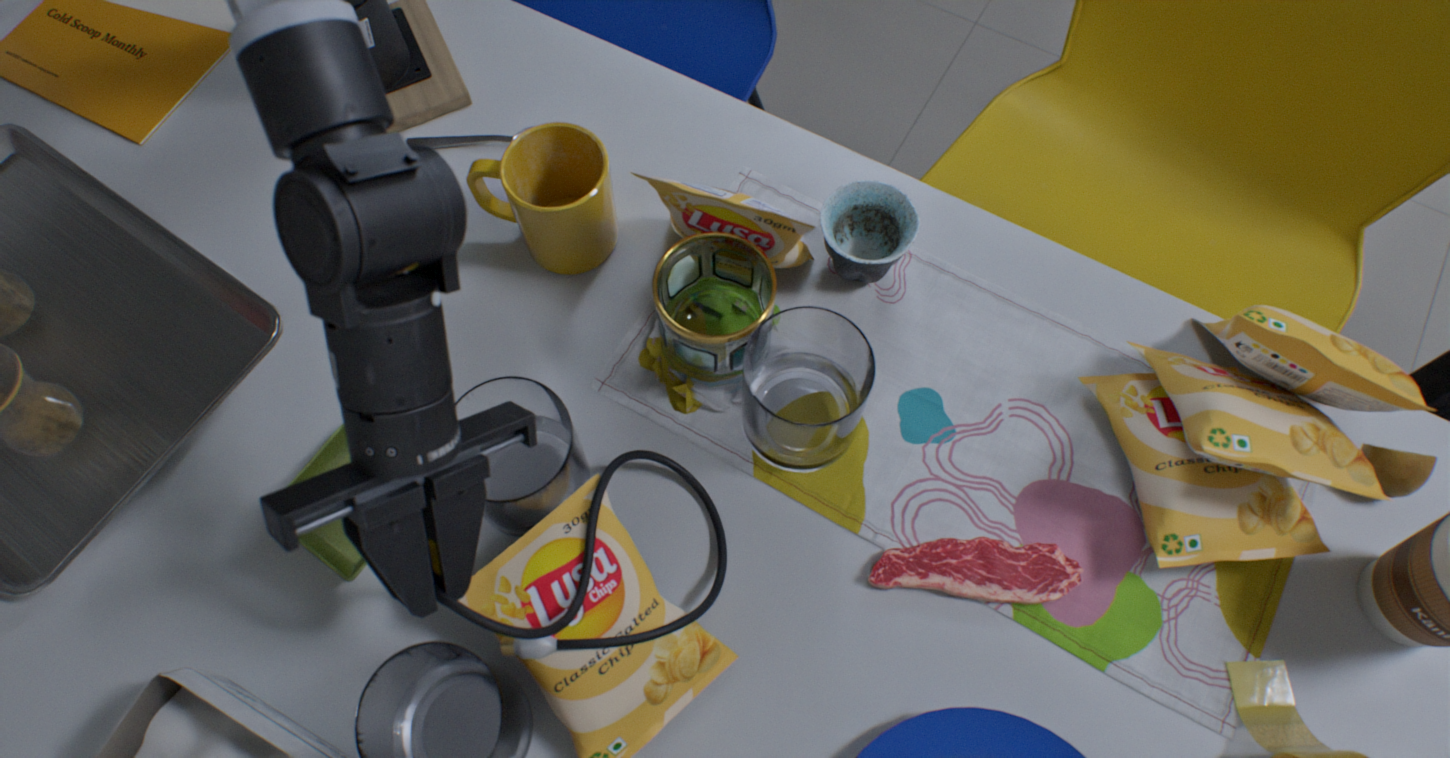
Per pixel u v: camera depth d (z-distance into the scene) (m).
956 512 0.656
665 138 0.802
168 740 0.583
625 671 0.580
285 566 0.660
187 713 0.585
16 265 0.773
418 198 0.435
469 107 0.825
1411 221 1.579
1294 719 0.586
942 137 1.688
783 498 0.667
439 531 0.512
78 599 0.655
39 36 0.878
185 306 0.750
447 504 0.511
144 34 0.873
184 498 0.684
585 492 0.621
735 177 0.782
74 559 0.667
